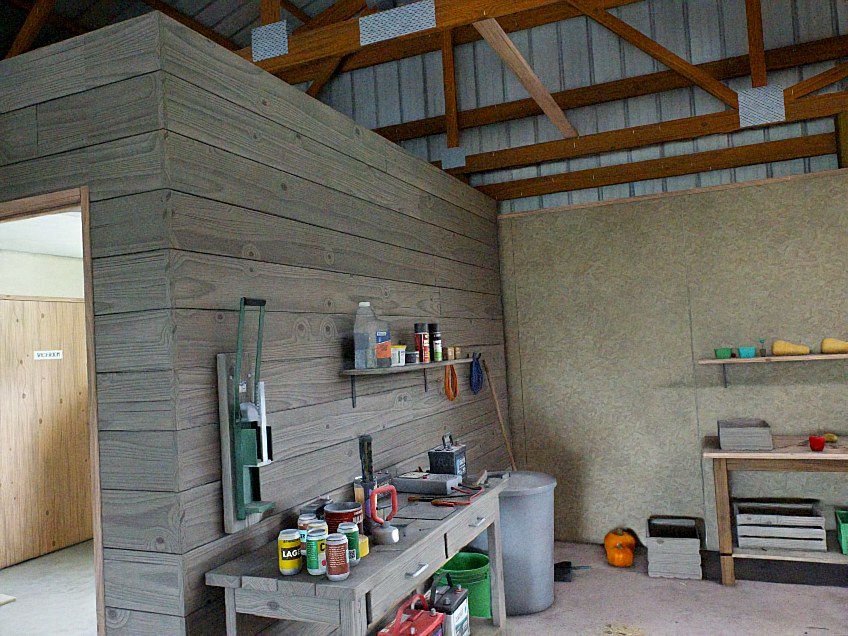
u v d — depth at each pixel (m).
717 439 4.510
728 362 4.410
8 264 5.419
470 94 5.629
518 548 3.753
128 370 2.152
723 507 4.044
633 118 5.113
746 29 4.818
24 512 5.394
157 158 2.116
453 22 2.879
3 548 5.220
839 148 4.447
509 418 5.245
